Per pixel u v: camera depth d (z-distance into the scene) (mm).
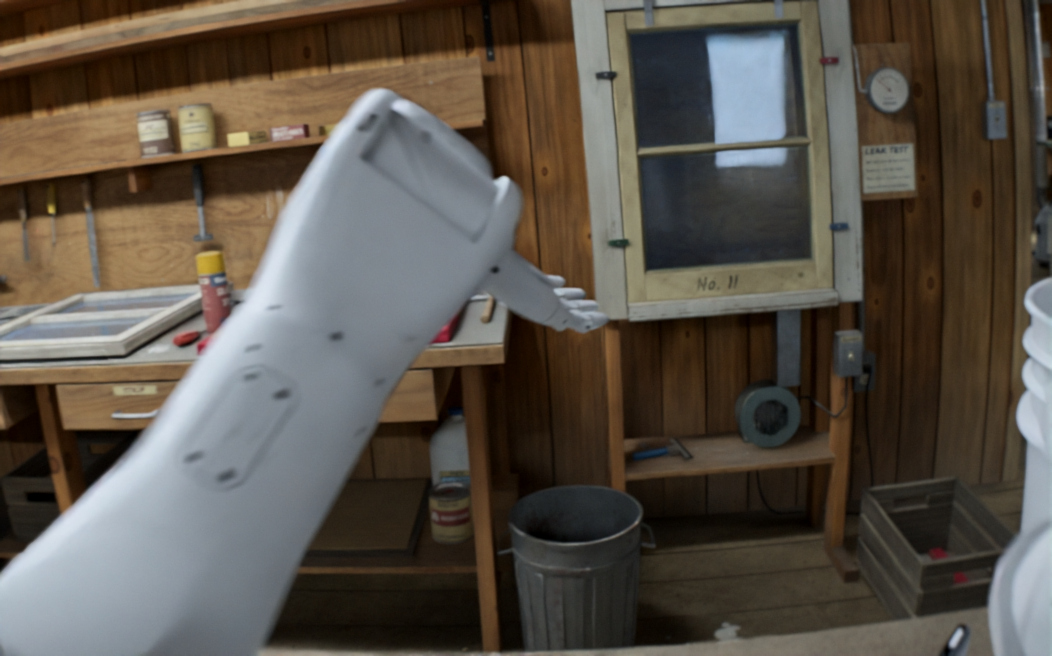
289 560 321
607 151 2150
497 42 2527
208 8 2604
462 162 430
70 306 2552
